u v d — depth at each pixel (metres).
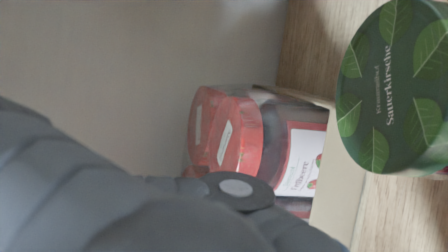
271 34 0.524
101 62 0.483
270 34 0.524
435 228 0.292
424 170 0.187
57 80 0.475
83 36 0.474
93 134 0.492
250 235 0.070
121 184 0.074
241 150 0.336
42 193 0.072
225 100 0.375
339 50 0.411
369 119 0.207
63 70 0.475
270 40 0.525
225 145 0.365
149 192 0.077
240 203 0.124
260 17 0.518
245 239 0.068
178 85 0.507
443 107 0.168
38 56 0.467
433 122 0.172
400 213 0.322
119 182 0.075
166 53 0.498
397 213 0.325
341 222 0.363
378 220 0.342
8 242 0.071
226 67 0.517
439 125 0.169
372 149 0.204
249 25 0.516
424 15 0.181
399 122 0.189
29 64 0.466
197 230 0.065
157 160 0.514
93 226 0.068
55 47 0.469
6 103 0.093
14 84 0.465
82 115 0.486
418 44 0.183
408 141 0.184
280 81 0.514
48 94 0.475
